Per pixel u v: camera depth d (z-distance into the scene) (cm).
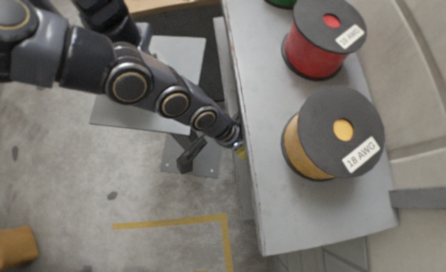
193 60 65.5
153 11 74.1
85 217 154.8
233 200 153.6
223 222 150.5
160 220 152.5
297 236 24.6
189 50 66.4
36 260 147.8
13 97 183.0
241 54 30.1
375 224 24.3
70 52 14.1
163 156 161.3
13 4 10.6
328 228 24.6
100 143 167.1
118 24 39.2
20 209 157.7
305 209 25.2
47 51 12.8
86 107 174.9
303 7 23.4
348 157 19.4
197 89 26.1
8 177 164.6
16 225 154.7
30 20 11.7
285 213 25.3
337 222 24.7
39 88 182.7
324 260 50.3
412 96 20.8
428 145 19.4
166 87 21.1
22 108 179.2
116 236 151.0
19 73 13.2
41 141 170.3
